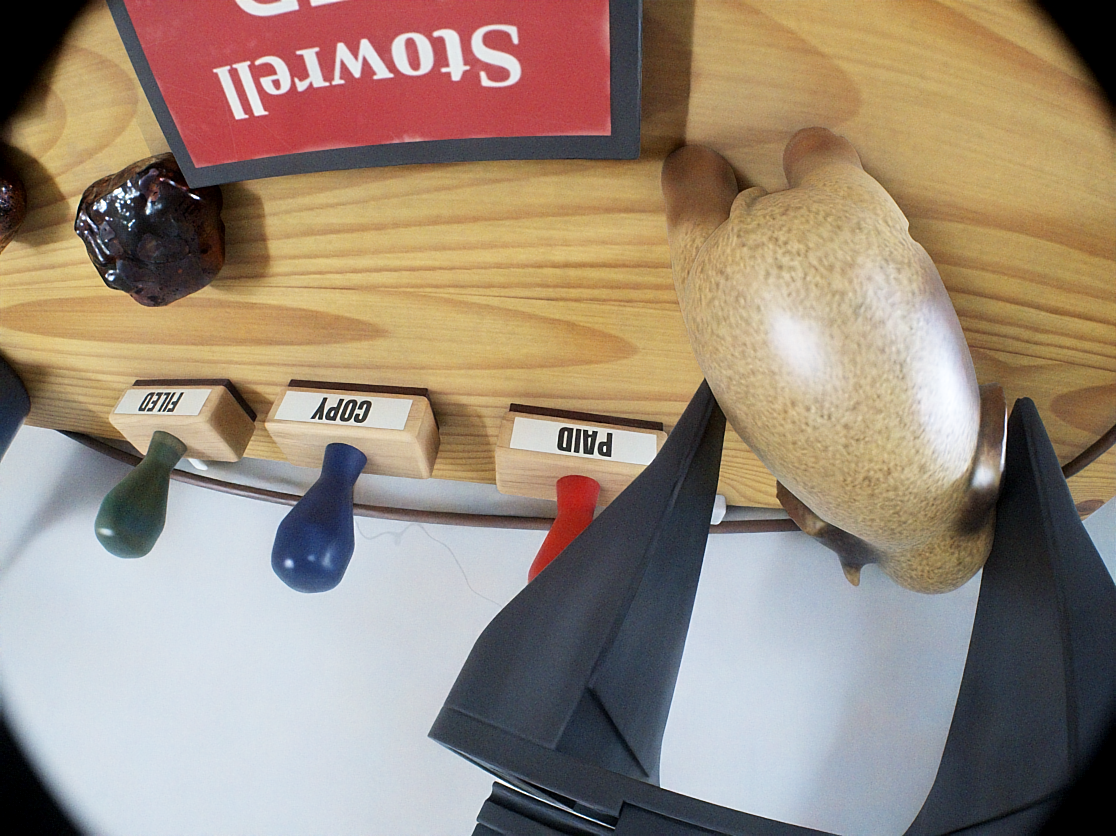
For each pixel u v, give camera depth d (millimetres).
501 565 250
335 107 105
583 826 67
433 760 199
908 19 89
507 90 100
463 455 235
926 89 99
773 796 190
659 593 95
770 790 192
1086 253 121
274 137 110
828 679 218
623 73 96
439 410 211
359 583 243
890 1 87
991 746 73
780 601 240
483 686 77
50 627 217
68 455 279
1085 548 65
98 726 192
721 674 221
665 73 107
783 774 195
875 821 181
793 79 104
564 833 66
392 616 234
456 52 95
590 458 189
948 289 141
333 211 143
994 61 90
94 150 126
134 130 122
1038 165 106
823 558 252
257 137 110
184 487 270
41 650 209
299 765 194
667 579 98
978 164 110
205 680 212
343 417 190
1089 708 51
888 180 119
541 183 132
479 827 69
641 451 192
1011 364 159
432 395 204
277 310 175
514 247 149
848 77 101
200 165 116
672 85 109
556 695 74
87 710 196
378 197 139
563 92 100
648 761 116
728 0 93
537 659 79
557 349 179
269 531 257
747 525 246
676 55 104
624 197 133
